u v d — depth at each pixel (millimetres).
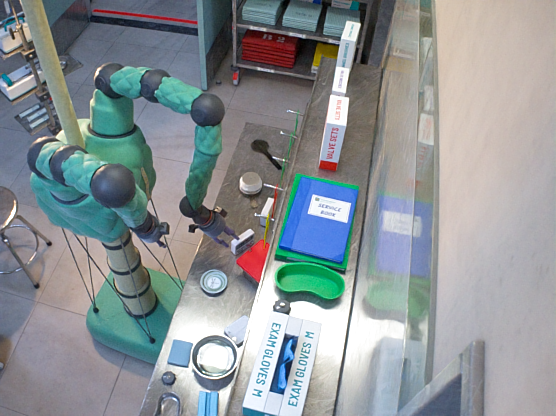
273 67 3625
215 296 1738
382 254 896
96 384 2319
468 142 486
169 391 1485
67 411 2221
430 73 753
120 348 2368
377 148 1426
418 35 973
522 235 309
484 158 423
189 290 1745
